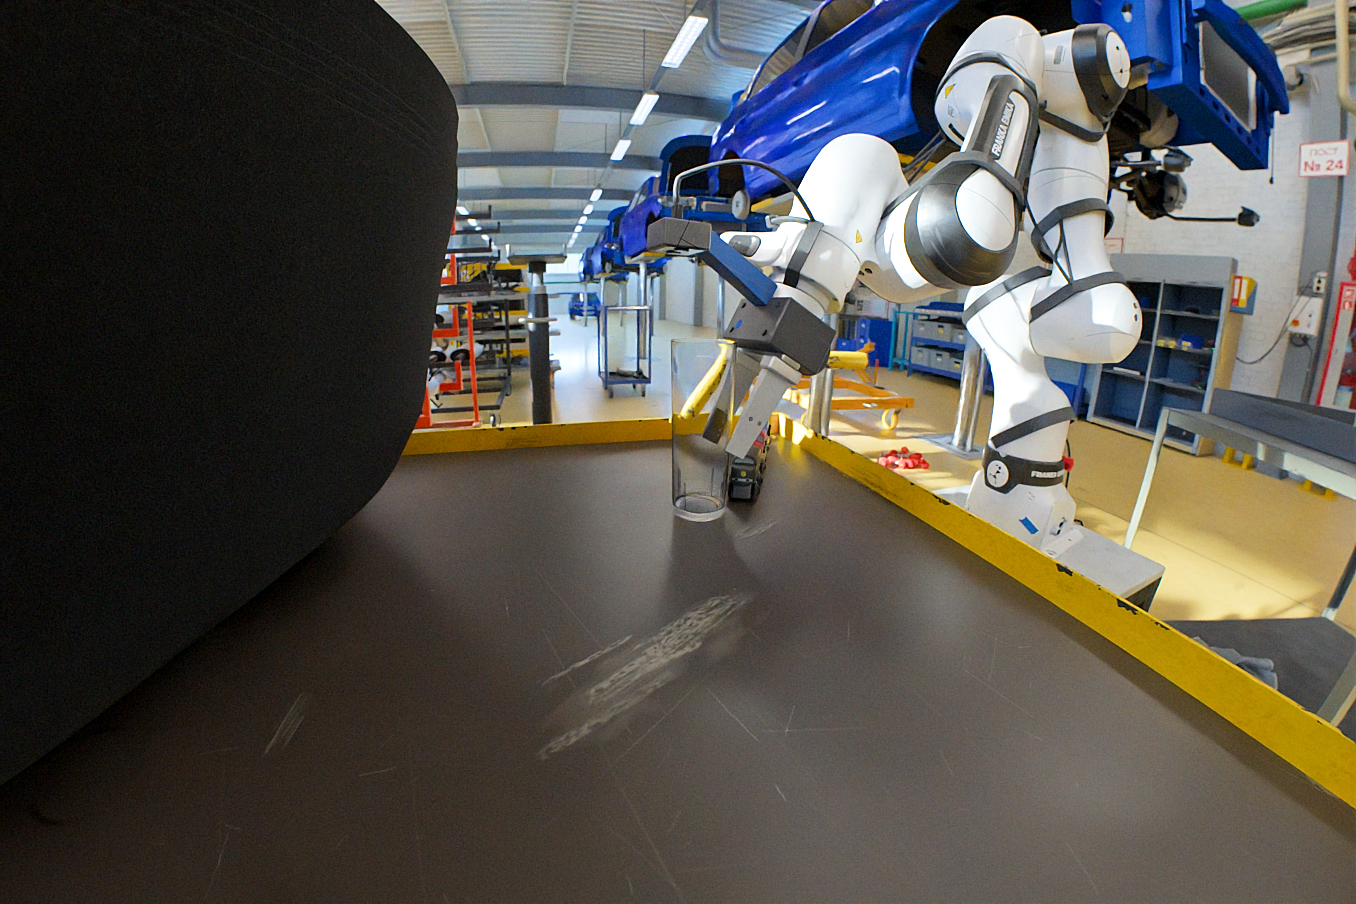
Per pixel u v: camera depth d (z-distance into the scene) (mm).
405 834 149
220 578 180
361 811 155
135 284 109
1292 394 2463
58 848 92
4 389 74
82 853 95
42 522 89
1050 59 399
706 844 157
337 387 238
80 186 80
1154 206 1724
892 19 1588
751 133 3060
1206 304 3252
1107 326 443
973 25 1465
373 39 185
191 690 193
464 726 209
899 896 129
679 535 416
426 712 214
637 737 211
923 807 164
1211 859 105
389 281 262
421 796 168
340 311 225
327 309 214
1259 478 2650
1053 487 570
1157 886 104
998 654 252
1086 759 170
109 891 88
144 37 80
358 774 172
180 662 210
